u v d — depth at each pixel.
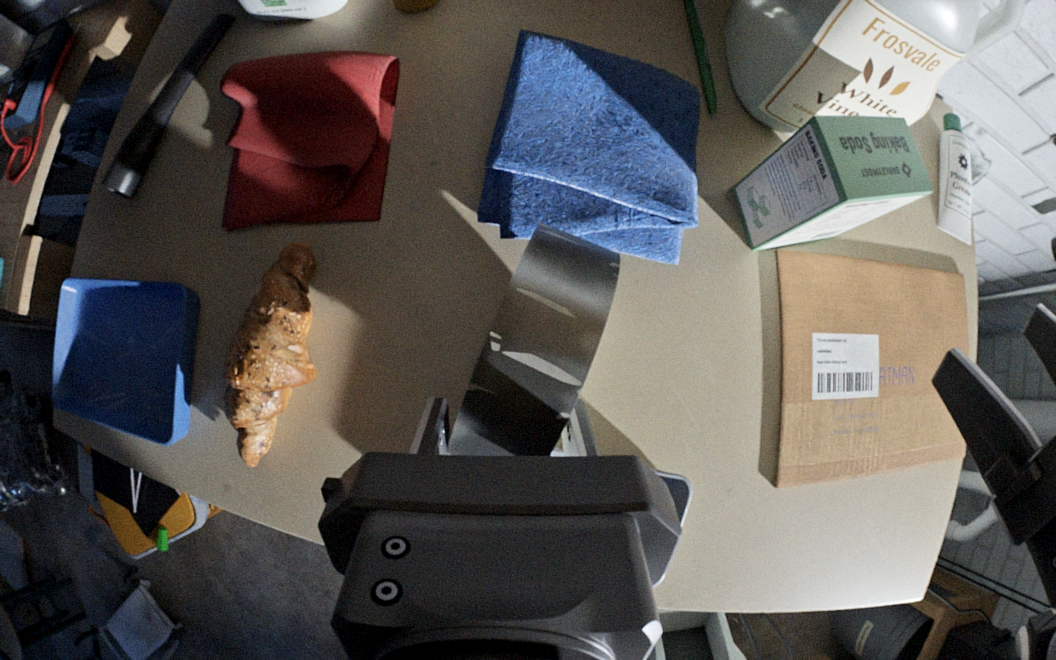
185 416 0.318
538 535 0.119
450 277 0.313
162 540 1.006
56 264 0.374
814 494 0.280
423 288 0.315
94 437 0.343
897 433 0.269
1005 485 0.080
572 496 0.128
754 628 1.083
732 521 0.286
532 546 0.115
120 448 0.338
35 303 0.352
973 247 0.265
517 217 0.294
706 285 0.296
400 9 0.324
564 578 0.105
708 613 0.491
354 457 0.315
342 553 0.141
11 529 1.381
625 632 0.090
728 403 0.291
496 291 0.310
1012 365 0.738
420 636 0.089
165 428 0.326
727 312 0.294
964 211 0.253
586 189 0.285
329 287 0.322
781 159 0.223
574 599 0.099
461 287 0.312
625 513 0.124
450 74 0.321
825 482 0.279
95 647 1.315
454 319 0.312
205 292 0.333
